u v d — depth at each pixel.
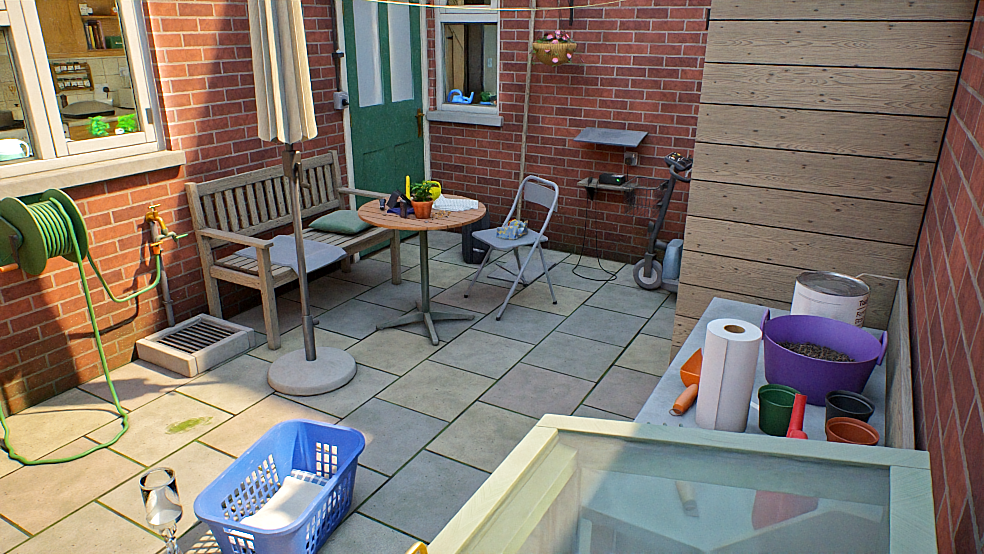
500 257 5.154
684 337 2.361
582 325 4.010
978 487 0.749
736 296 2.222
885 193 1.913
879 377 1.675
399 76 5.130
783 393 1.469
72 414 3.088
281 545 2.069
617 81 4.643
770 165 2.042
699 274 2.262
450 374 3.450
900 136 1.851
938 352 1.195
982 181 1.118
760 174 2.065
